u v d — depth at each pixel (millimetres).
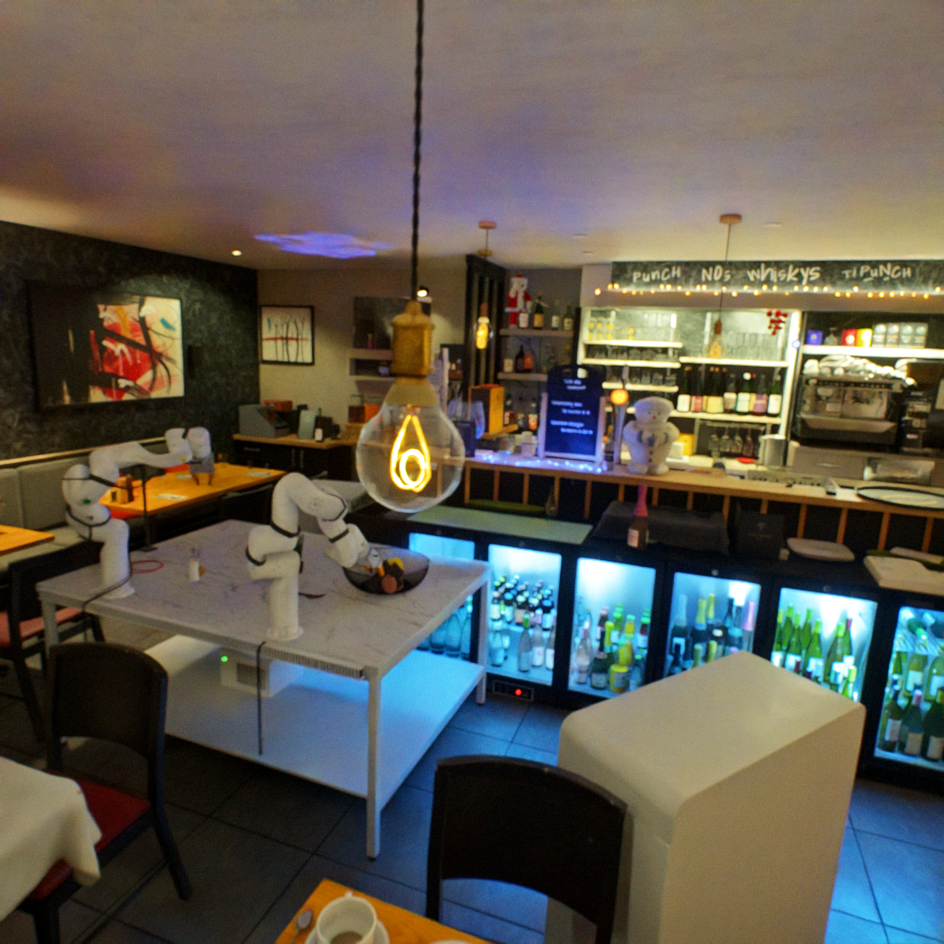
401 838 2376
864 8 1216
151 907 2047
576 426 3685
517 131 1985
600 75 1559
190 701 2803
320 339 6184
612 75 1556
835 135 1905
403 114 1879
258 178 2703
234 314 6058
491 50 1451
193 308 5571
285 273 6191
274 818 2449
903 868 2332
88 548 2979
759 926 1685
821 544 3141
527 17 1300
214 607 2508
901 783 2762
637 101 1710
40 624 2952
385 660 2145
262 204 3226
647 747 1543
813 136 1921
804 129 1866
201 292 5639
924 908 2164
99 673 2000
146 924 1988
